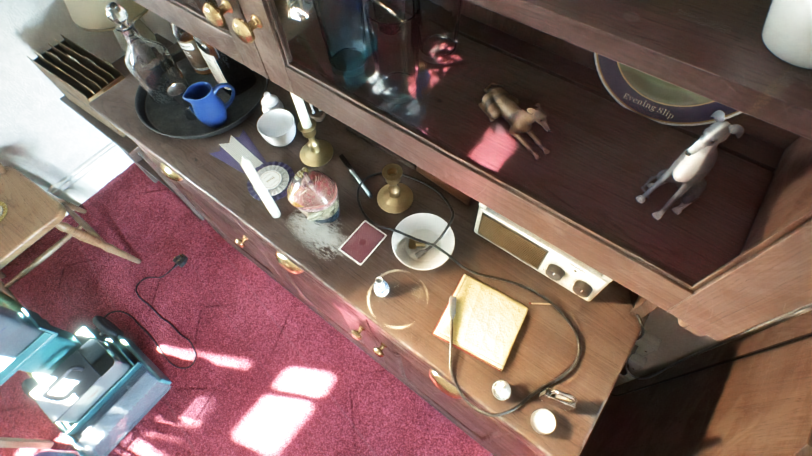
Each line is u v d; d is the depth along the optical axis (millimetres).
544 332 795
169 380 1591
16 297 1815
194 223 1954
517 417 727
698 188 489
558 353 775
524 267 860
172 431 1530
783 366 709
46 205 1492
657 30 321
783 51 293
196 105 1007
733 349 890
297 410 1544
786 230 317
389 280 860
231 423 1533
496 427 959
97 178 2028
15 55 1556
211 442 1506
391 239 905
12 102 1622
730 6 330
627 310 808
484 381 758
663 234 500
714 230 499
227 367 1631
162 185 2069
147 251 1894
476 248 885
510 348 775
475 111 607
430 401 1417
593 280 744
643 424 1081
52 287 1830
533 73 639
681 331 1057
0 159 1686
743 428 709
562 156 562
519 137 571
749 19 322
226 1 581
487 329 793
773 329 799
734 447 702
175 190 1741
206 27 687
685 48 310
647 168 546
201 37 730
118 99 1151
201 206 1464
